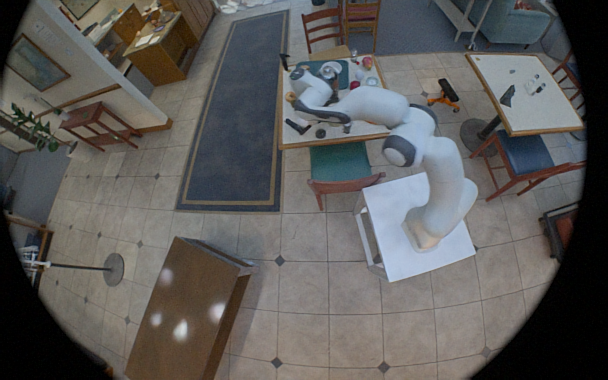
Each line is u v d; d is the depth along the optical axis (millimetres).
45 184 2828
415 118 554
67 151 2568
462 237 825
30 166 3312
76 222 2235
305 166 1990
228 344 1337
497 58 1268
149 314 1165
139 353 1022
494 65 1243
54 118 2425
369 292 1364
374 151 1916
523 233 1238
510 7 1664
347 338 1231
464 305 1141
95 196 2381
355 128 1236
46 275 1897
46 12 1085
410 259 842
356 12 2121
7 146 3467
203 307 1152
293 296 1458
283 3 3761
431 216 601
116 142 2508
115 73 1842
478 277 1205
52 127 2662
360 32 2557
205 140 2416
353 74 1454
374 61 1479
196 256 1335
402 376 1006
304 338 1286
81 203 2381
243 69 2930
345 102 649
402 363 1055
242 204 1928
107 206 2252
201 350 1011
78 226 2195
